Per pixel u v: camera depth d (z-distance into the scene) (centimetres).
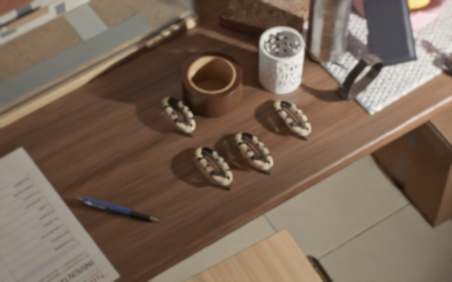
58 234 139.5
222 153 149.4
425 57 162.4
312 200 235.6
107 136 151.6
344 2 150.1
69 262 136.5
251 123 153.4
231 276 170.3
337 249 226.5
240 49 164.0
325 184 238.7
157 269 136.9
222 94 151.0
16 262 136.5
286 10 166.5
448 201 223.8
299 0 168.1
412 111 155.0
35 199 143.5
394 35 159.2
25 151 149.7
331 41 155.9
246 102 156.2
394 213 233.1
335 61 160.5
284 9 166.7
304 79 159.5
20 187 144.9
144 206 143.0
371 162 243.2
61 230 140.0
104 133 152.0
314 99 156.7
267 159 146.7
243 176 146.6
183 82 152.6
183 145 150.5
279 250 173.8
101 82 159.1
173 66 161.4
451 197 223.2
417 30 166.6
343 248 226.7
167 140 151.1
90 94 157.3
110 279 134.7
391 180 239.6
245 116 154.3
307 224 231.0
